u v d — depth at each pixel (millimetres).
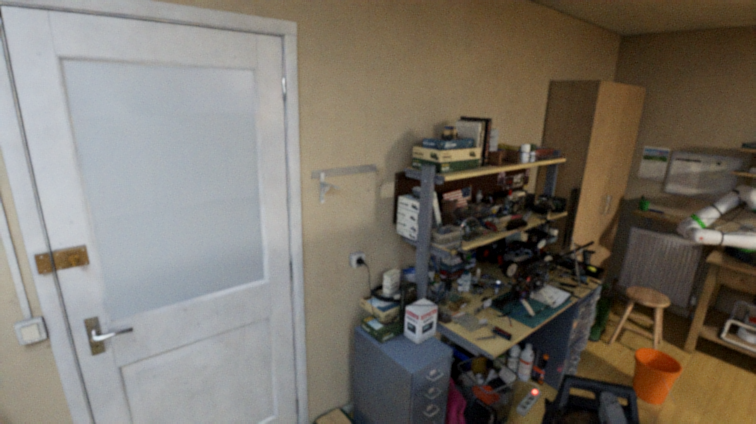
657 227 3458
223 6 1315
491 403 2055
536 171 3008
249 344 1719
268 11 1417
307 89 1596
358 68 1730
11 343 1153
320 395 2077
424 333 1845
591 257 3009
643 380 2358
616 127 2899
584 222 2941
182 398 1573
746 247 2511
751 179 2870
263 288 1693
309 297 1867
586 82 2616
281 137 1576
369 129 1854
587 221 2975
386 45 1798
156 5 1179
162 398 1517
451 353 1798
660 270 3400
